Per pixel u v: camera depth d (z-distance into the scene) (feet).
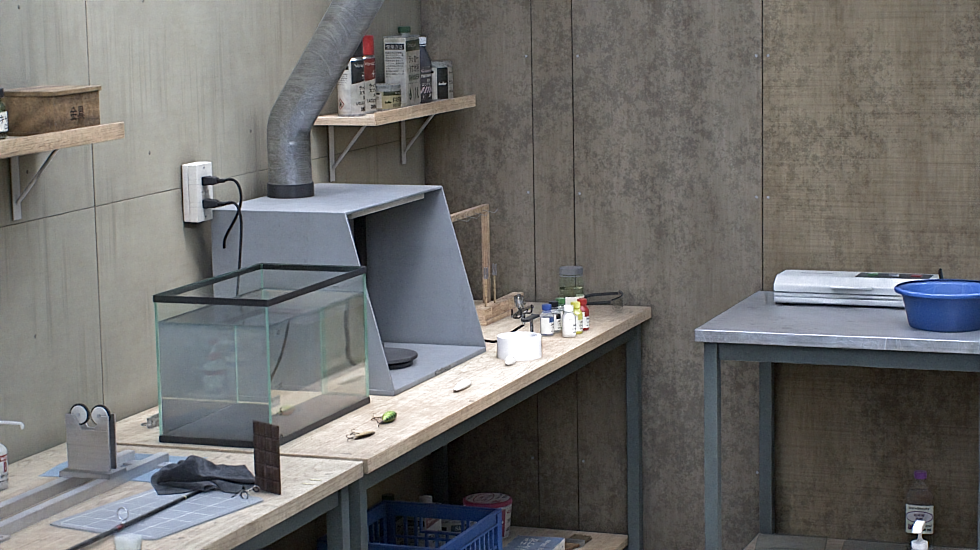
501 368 16.195
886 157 18.010
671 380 18.913
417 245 16.944
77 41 14.047
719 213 18.563
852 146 18.095
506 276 19.309
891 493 18.381
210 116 15.729
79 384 14.200
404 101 18.063
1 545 11.580
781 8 18.142
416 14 19.165
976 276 17.890
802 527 18.688
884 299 17.457
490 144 19.192
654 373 18.958
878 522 18.453
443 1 19.161
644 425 19.055
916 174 17.945
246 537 11.915
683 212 18.671
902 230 18.047
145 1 14.827
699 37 18.415
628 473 18.970
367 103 17.495
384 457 13.622
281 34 16.740
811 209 18.285
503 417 19.503
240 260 15.393
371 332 15.241
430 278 16.944
